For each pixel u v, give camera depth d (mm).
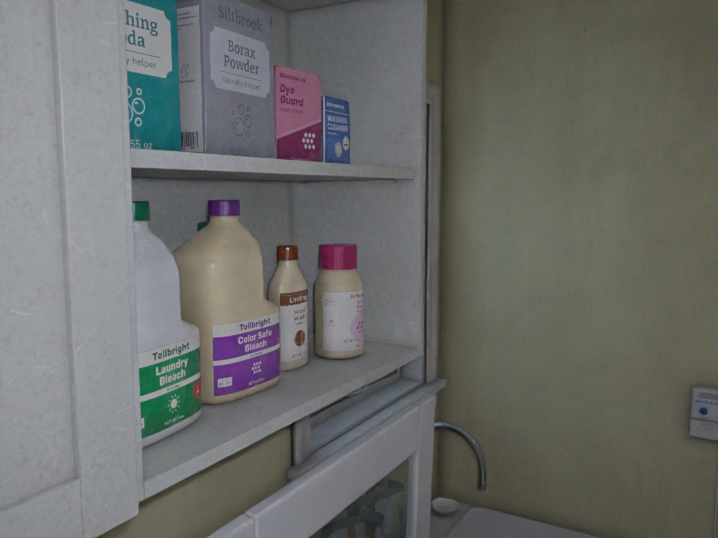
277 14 1194
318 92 1031
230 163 713
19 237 481
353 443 971
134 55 707
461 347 1955
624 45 1645
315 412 1546
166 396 717
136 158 601
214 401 835
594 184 1715
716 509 1636
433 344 1909
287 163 804
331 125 1099
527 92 1781
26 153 482
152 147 735
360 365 1033
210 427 760
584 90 1705
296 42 1220
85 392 529
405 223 1141
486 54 1828
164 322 709
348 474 938
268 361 899
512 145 1816
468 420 1967
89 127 518
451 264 1945
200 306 822
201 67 792
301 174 832
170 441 717
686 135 1594
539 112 1769
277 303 983
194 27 790
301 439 1329
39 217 494
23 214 483
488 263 1886
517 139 1807
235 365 846
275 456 1281
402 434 1089
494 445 1932
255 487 1231
